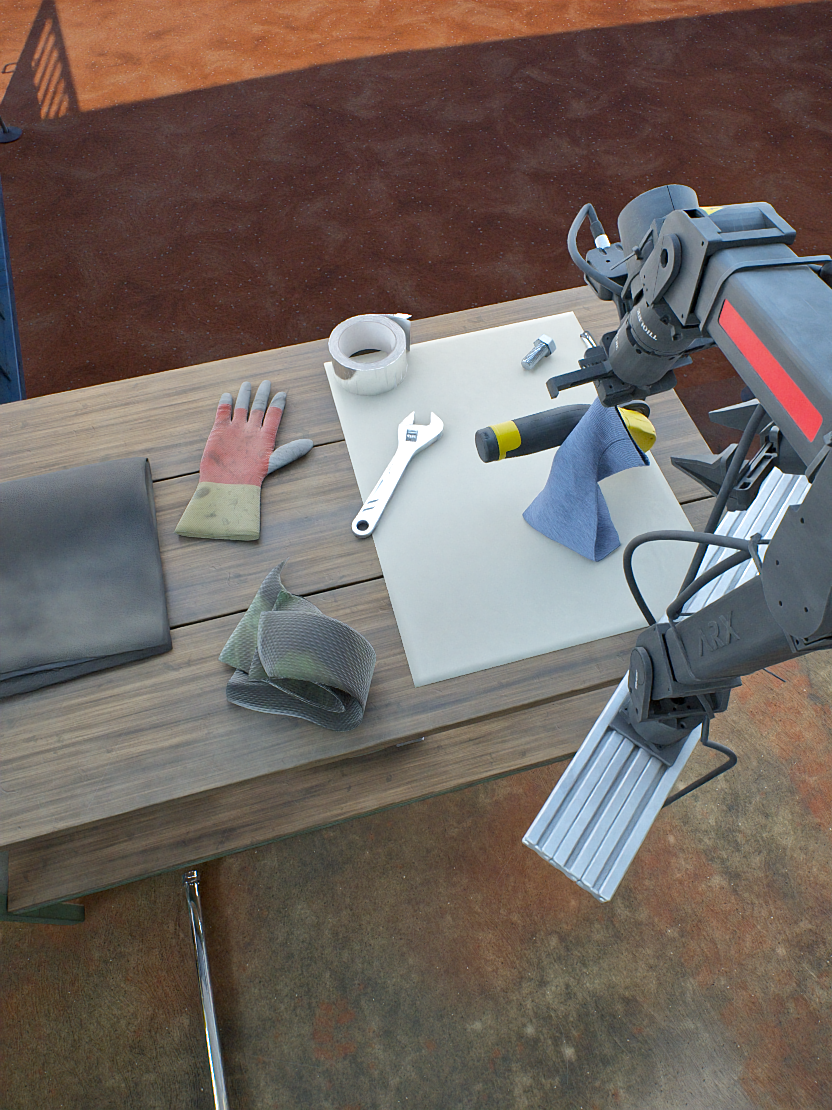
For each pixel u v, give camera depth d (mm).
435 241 2371
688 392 2009
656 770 684
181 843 1156
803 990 1290
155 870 1139
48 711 758
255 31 3104
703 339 653
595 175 2535
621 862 644
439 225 2412
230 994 1305
